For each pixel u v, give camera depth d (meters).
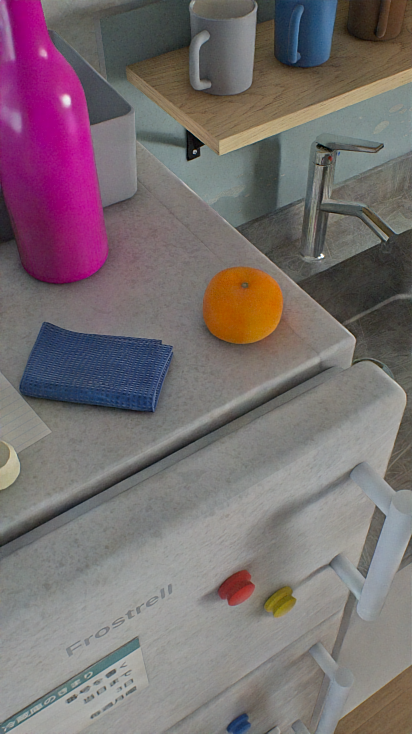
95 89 0.706
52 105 0.512
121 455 0.510
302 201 1.314
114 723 0.638
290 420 0.532
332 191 1.339
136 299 0.614
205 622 0.606
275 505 0.534
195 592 0.554
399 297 1.496
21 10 0.476
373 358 1.388
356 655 1.206
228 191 1.205
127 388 0.531
